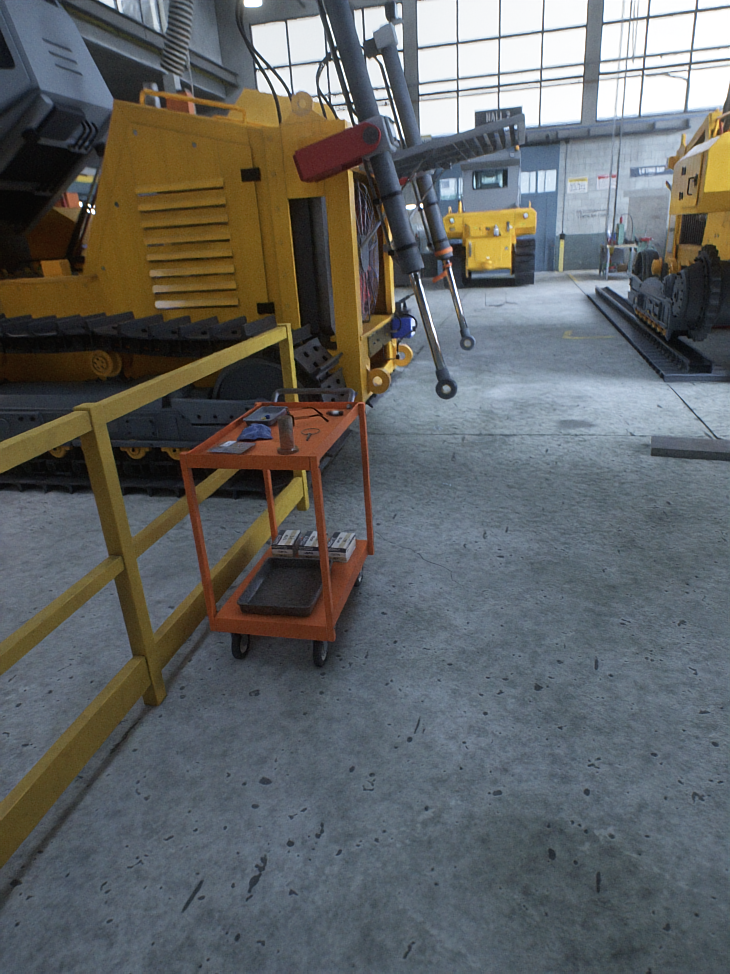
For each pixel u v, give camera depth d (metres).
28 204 5.116
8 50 3.988
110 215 4.102
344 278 3.913
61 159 4.776
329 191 3.741
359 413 2.647
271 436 2.340
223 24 20.905
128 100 21.086
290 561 2.677
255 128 3.720
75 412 1.841
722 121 6.345
